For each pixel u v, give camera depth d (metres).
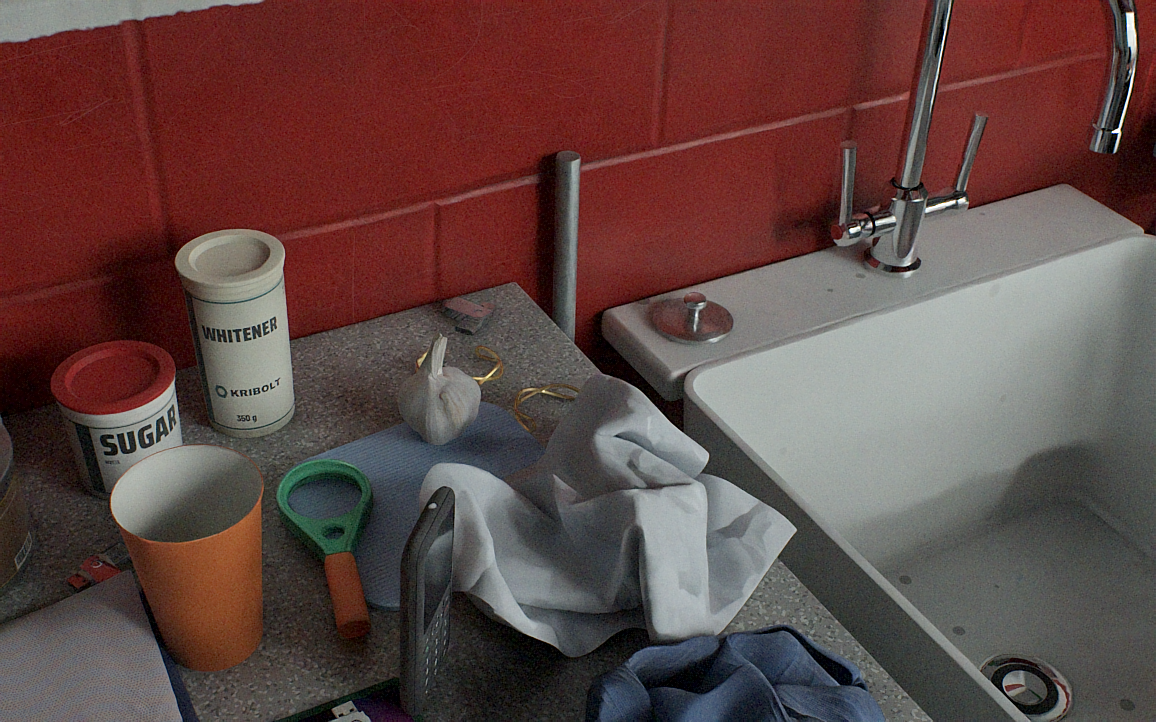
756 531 0.841
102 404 0.806
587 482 0.857
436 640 0.716
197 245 0.866
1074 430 1.398
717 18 1.047
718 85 1.084
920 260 1.218
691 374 1.072
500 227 1.052
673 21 1.028
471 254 1.052
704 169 1.125
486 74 0.971
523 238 1.069
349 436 0.913
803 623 0.784
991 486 1.370
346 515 0.826
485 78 0.972
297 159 0.931
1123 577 1.340
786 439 1.170
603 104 1.037
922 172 1.264
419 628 0.674
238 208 0.929
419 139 0.972
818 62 1.124
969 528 1.386
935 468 1.304
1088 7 1.257
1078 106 1.329
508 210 1.047
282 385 0.901
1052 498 1.435
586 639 0.765
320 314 1.011
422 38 0.929
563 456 0.875
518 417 0.928
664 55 1.041
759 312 1.149
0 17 0.780
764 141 1.142
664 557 0.735
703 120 1.096
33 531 0.814
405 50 0.928
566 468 0.874
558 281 1.084
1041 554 1.365
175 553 0.671
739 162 1.141
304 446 0.903
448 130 0.980
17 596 0.779
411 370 0.979
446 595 0.718
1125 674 1.233
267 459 0.890
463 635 0.768
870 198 1.247
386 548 0.819
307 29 0.883
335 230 0.978
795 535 0.964
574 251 1.070
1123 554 1.368
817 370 1.146
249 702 0.722
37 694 0.698
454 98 0.968
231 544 0.684
